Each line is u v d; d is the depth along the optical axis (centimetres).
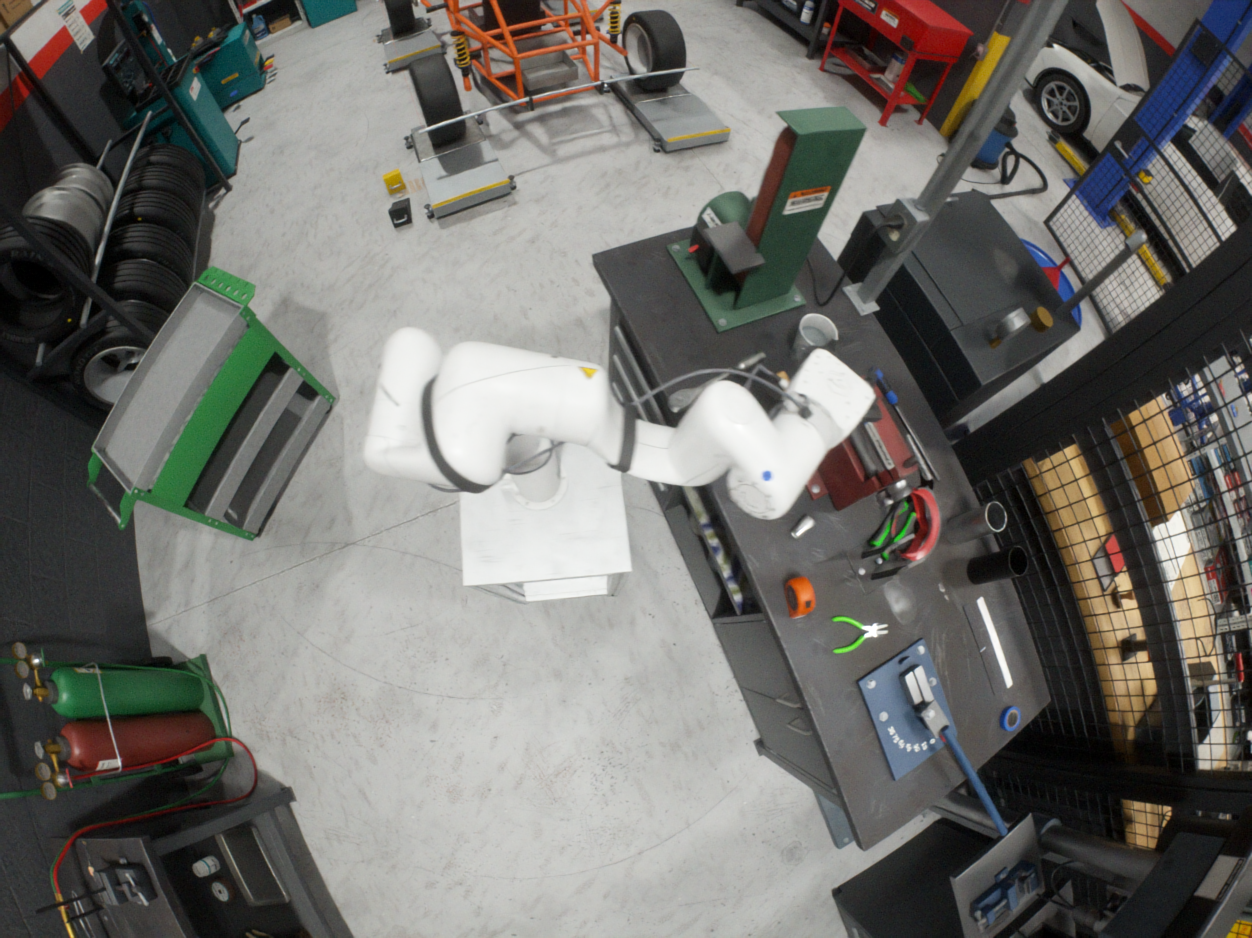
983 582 91.9
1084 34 306.0
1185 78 115.6
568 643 176.5
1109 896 49.3
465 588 182.8
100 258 139.6
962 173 73.4
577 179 247.7
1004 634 91.1
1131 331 58.2
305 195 252.6
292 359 165.1
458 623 178.7
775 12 301.6
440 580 183.7
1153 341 53.7
